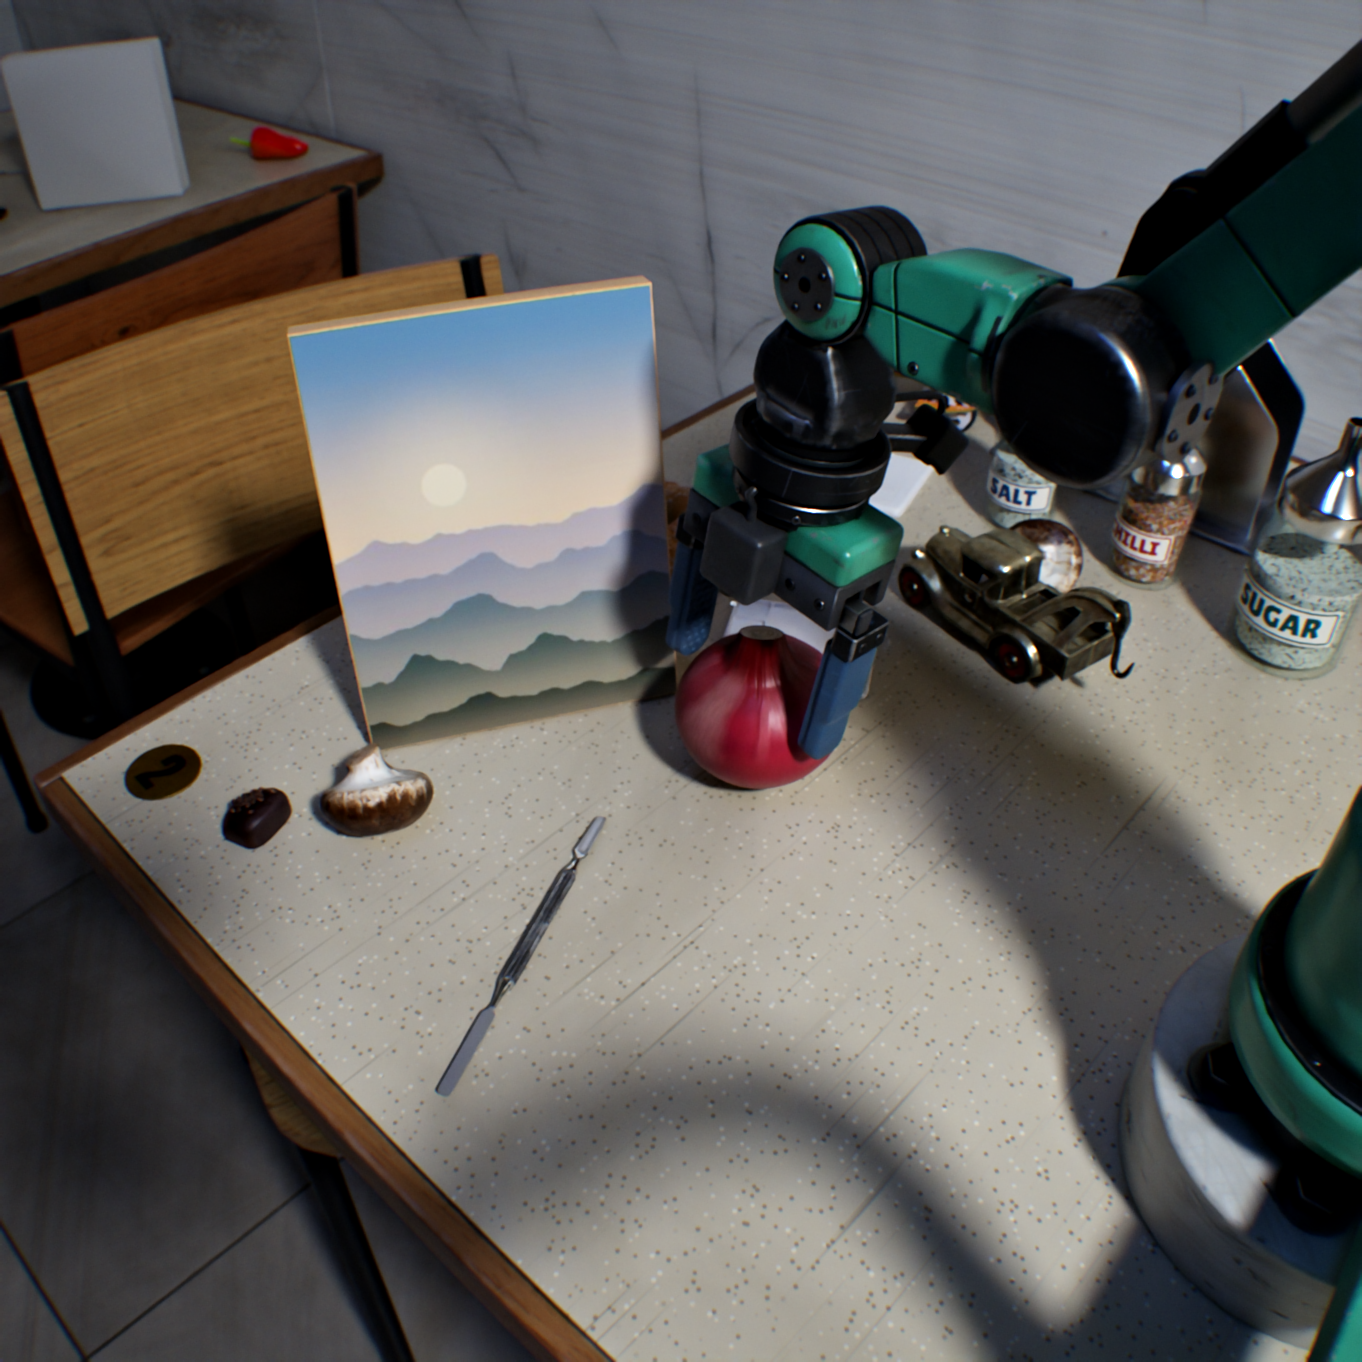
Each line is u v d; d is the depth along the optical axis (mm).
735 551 438
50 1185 1164
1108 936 482
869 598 462
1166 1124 368
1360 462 545
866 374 407
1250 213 289
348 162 1312
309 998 467
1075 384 317
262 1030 455
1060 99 788
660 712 593
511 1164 412
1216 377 317
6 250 1146
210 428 889
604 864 519
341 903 504
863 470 420
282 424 920
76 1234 1124
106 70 1148
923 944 483
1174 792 544
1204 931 482
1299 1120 325
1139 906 494
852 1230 391
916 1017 456
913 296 360
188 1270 1100
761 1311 370
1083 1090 429
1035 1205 395
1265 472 666
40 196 1220
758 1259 384
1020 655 591
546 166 1180
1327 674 605
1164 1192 370
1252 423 657
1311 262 282
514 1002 465
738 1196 402
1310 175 273
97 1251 1111
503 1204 401
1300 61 668
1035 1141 414
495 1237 391
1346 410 753
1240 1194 347
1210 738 571
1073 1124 418
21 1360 1025
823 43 895
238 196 1234
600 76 1070
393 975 476
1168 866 510
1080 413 320
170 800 551
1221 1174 352
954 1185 402
